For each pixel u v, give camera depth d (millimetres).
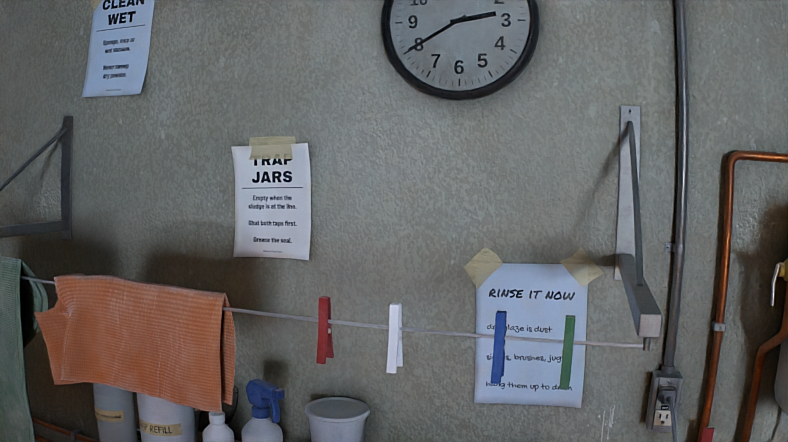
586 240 1093
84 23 1399
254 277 1290
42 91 1454
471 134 1142
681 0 988
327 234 1236
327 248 1237
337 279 1236
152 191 1355
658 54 1032
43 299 892
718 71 1001
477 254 1152
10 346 844
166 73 1327
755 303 1005
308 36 1222
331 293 1241
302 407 1278
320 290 1248
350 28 1196
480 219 1147
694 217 1033
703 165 1022
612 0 1048
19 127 1488
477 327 1159
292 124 1243
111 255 1405
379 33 1179
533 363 1131
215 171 1302
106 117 1387
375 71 1187
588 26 1065
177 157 1329
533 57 1099
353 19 1193
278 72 1246
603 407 1099
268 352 1292
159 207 1352
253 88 1264
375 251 1209
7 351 848
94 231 1417
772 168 982
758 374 974
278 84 1247
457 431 1184
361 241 1216
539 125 1105
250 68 1264
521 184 1121
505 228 1135
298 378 1276
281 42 1240
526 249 1126
